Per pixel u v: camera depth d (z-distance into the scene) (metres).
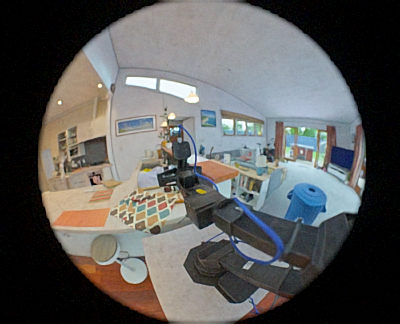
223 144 3.777
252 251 0.248
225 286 0.108
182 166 0.273
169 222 0.491
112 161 1.979
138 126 2.230
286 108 3.050
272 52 0.805
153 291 0.270
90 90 0.941
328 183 1.402
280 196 1.786
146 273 0.471
